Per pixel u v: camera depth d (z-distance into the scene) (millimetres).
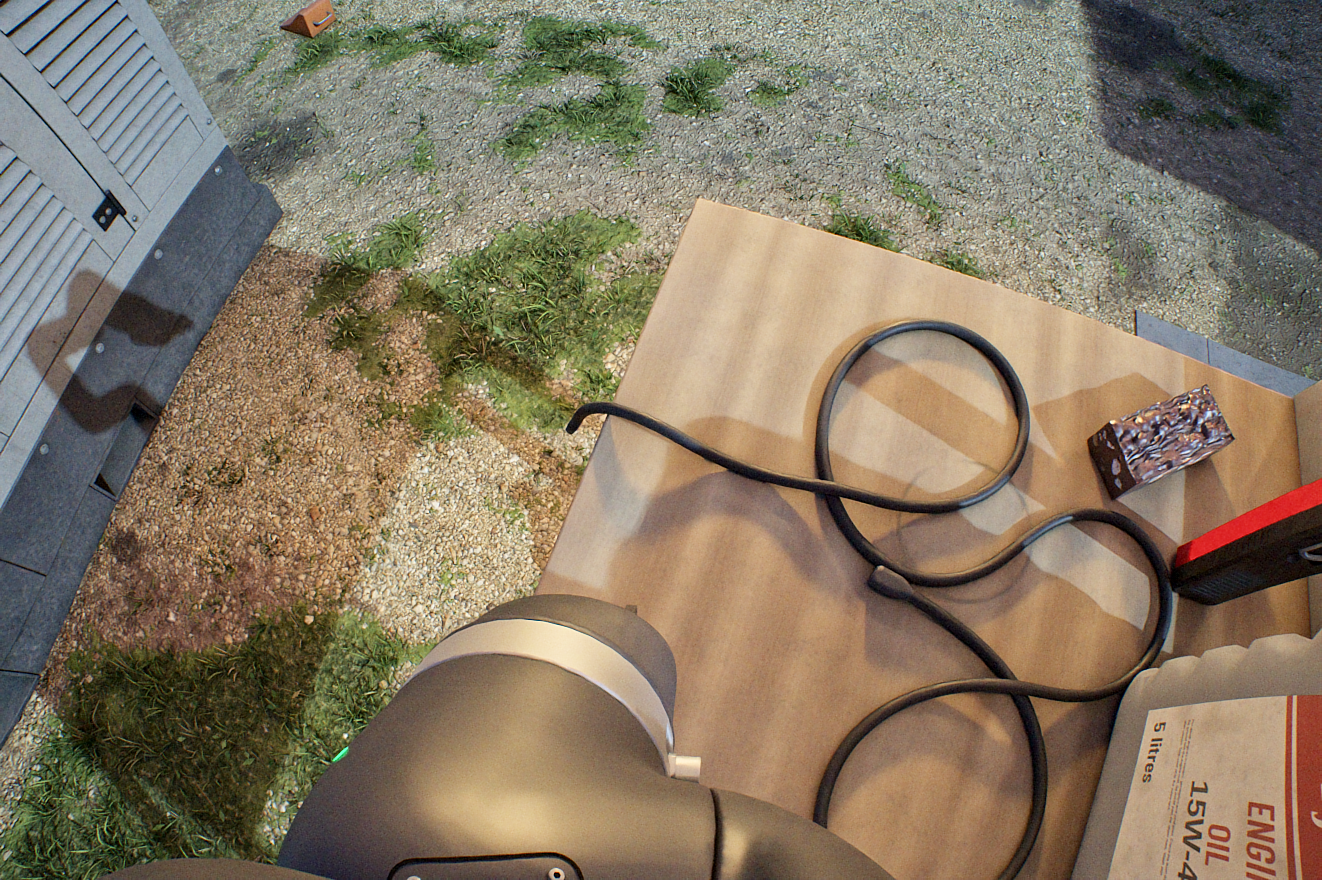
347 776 113
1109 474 390
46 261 1000
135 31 1016
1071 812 315
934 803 326
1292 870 188
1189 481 393
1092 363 433
